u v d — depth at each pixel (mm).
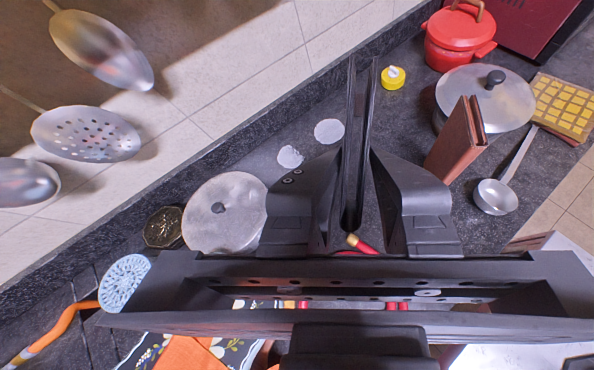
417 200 72
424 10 577
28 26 212
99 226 384
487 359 361
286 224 75
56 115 245
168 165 410
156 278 65
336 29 454
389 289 82
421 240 68
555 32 461
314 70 489
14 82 229
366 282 65
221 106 401
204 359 265
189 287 66
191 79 338
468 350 368
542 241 438
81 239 377
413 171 89
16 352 375
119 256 430
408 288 82
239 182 410
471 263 63
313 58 465
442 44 477
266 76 420
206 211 391
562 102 466
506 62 545
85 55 225
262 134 493
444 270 62
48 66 237
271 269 65
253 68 392
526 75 522
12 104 238
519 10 481
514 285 64
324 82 512
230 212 385
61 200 332
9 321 392
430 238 68
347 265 65
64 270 396
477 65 416
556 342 65
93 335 375
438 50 496
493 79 353
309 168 98
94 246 403
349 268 64
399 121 501
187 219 389
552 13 445
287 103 479
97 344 369
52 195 282
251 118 454
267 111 459
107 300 341
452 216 401
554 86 483
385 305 352
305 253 67
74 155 277
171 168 419
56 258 371
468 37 457
